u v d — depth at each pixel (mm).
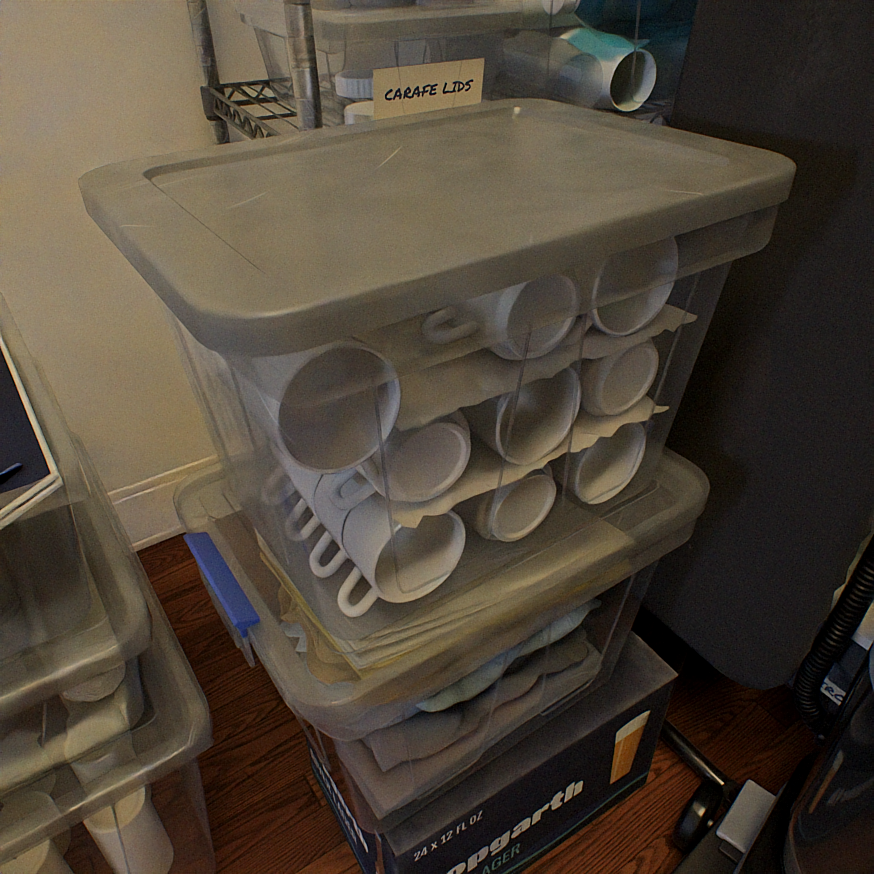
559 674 818
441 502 535
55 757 1052
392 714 687
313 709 760
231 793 1005
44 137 999
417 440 491
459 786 753
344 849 942
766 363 677
